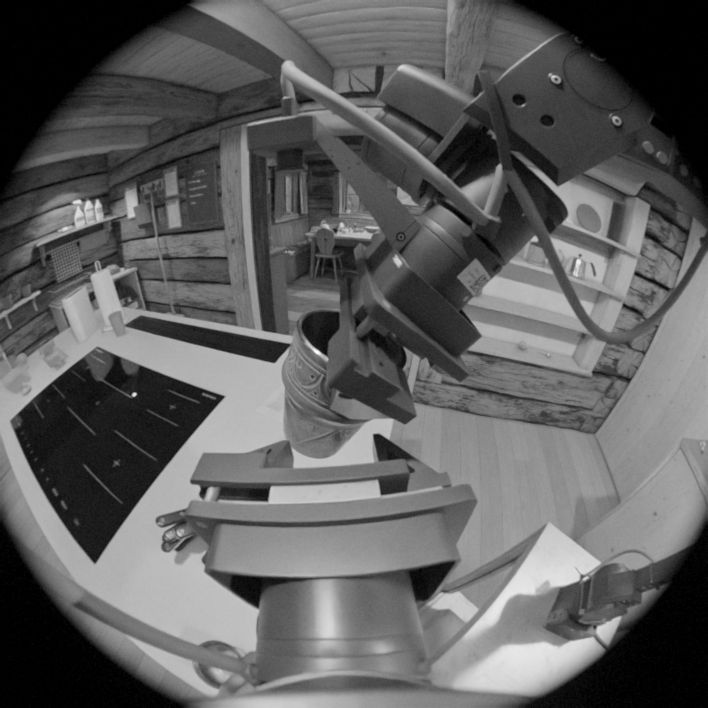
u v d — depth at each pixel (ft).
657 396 3.232
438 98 0.294
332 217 16.121
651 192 2.251
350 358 0.324
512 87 0.200
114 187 5.151
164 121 3.846
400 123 0.354
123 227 5.909
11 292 2.965
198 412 1.930
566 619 0.648
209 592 0.876
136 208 5.139
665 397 2.976
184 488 1.367
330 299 11.730
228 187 4.651
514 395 5.557
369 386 0.348
